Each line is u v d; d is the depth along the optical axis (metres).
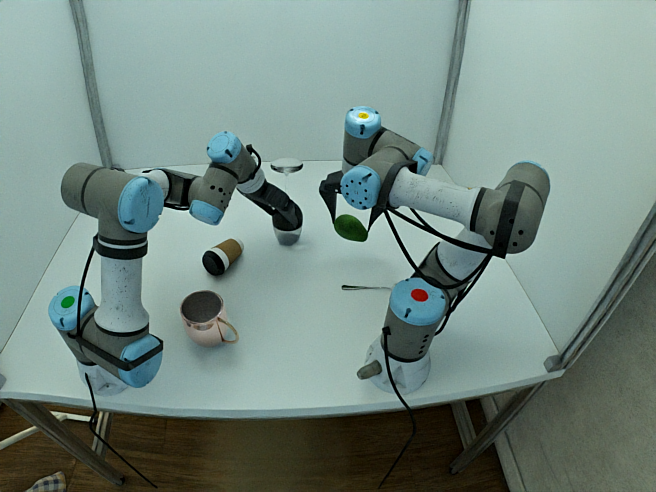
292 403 0.652
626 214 0.546
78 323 0.501
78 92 1.014
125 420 1.267
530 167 0.509
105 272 0.474
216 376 0.686
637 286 0.679
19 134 0.732
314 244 1.008
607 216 0.596
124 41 1.016
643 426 0.639
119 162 1.292
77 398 0.602
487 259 0.542
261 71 1.157
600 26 0.550
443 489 1.129
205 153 1.320
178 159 1.321
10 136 0.699
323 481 1.163
